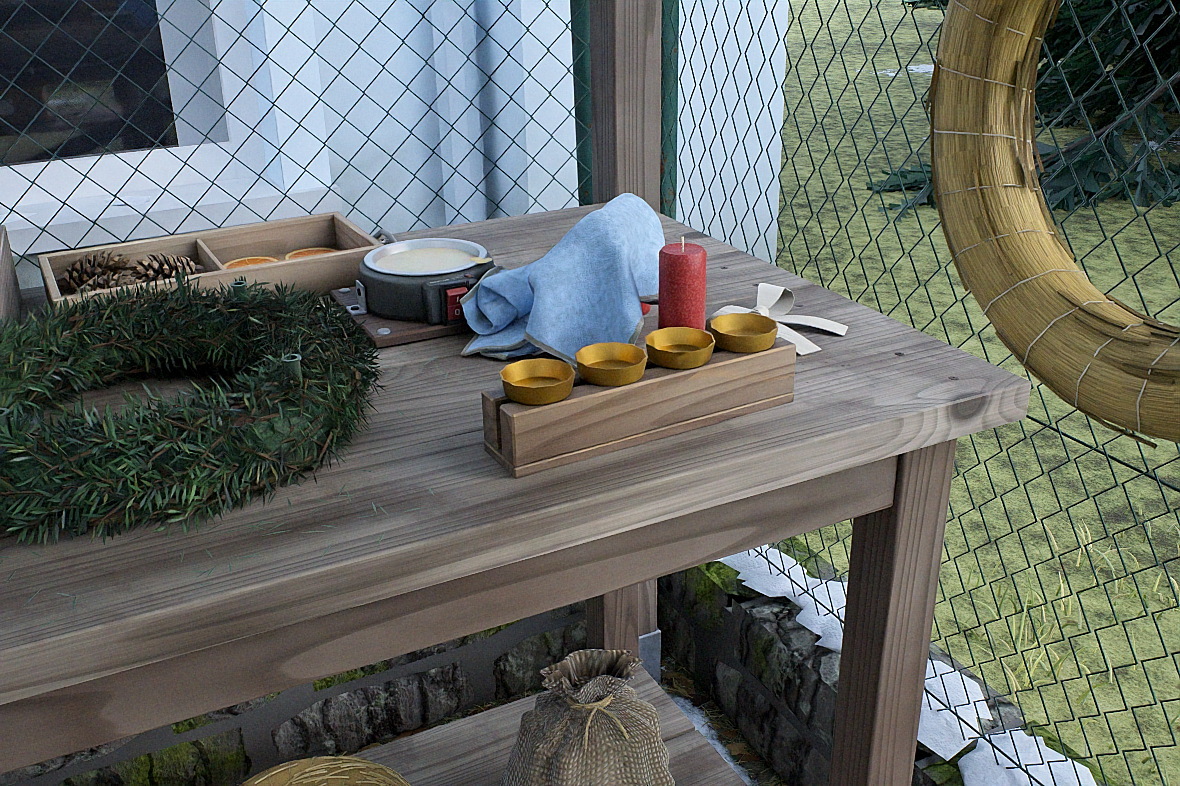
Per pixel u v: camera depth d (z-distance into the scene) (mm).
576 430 743
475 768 1367
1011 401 860
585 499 708
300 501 711
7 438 661
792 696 1529
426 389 868
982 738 1377
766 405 822
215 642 626
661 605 1871
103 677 647
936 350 923
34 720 637
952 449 902
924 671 993
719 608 1695
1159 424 476
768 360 807
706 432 791
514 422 716
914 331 967
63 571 641
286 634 692
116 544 667
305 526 683
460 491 719
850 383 865
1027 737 1370
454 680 1735
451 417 821
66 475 645
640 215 945
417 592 725
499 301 962
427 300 956
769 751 1621
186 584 627
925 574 944
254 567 642
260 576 633
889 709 990
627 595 1510
